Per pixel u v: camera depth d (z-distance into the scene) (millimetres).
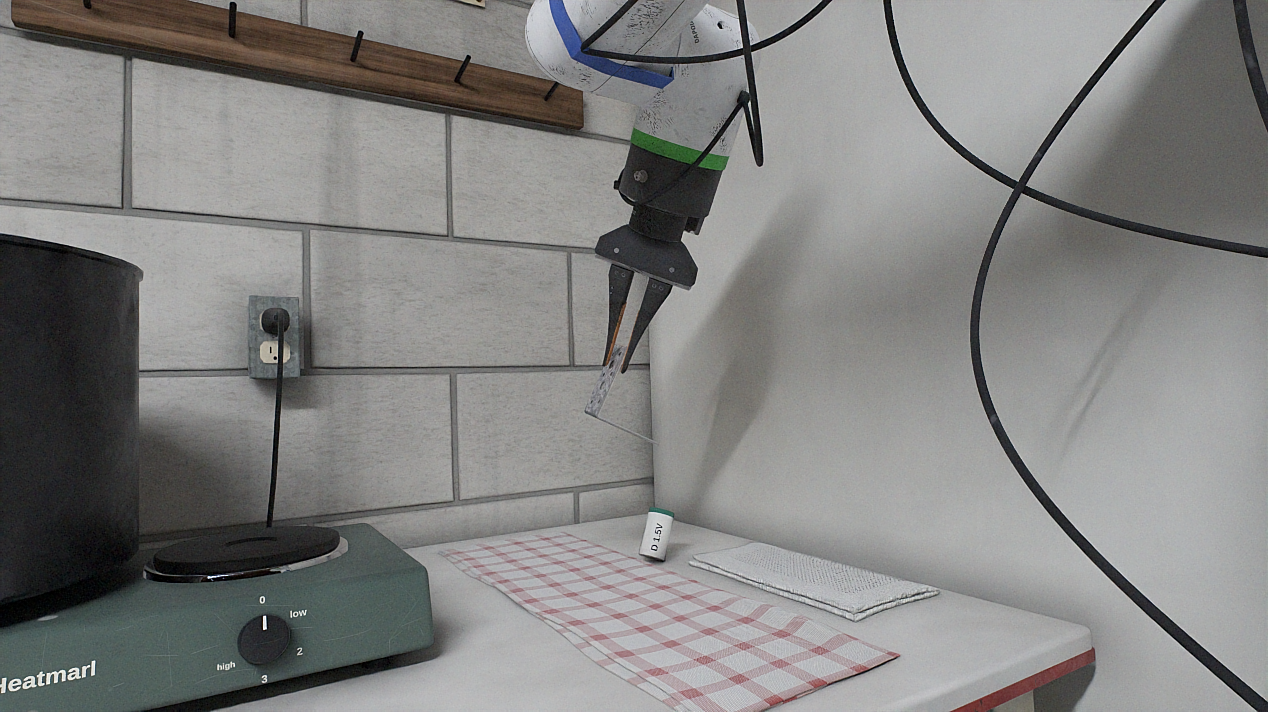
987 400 390
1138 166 597
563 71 607
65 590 551
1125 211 606
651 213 726
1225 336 547
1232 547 543
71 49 848
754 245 1015
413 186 1054
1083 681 636
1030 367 676
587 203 1209
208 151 916
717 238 1088
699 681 516
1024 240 681
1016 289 687
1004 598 699
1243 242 537
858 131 853
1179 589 573
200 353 900
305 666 522
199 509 888
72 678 456
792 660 550
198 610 503
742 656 561
